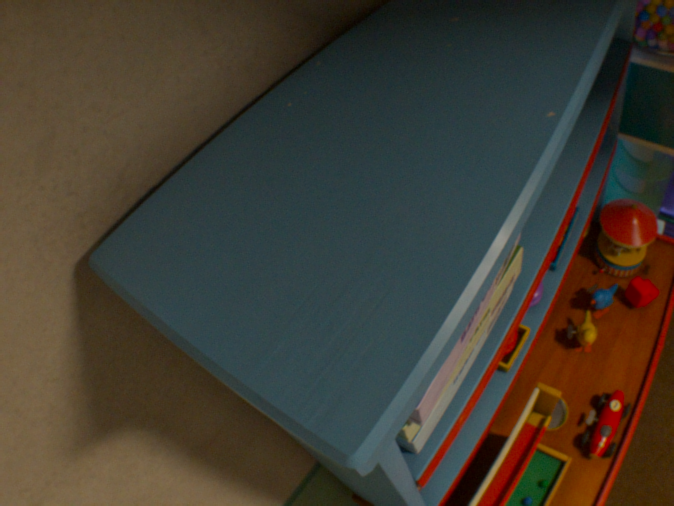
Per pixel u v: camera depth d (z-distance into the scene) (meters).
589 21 0.322
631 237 0.908
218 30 0.312
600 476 0.733
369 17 0.399
